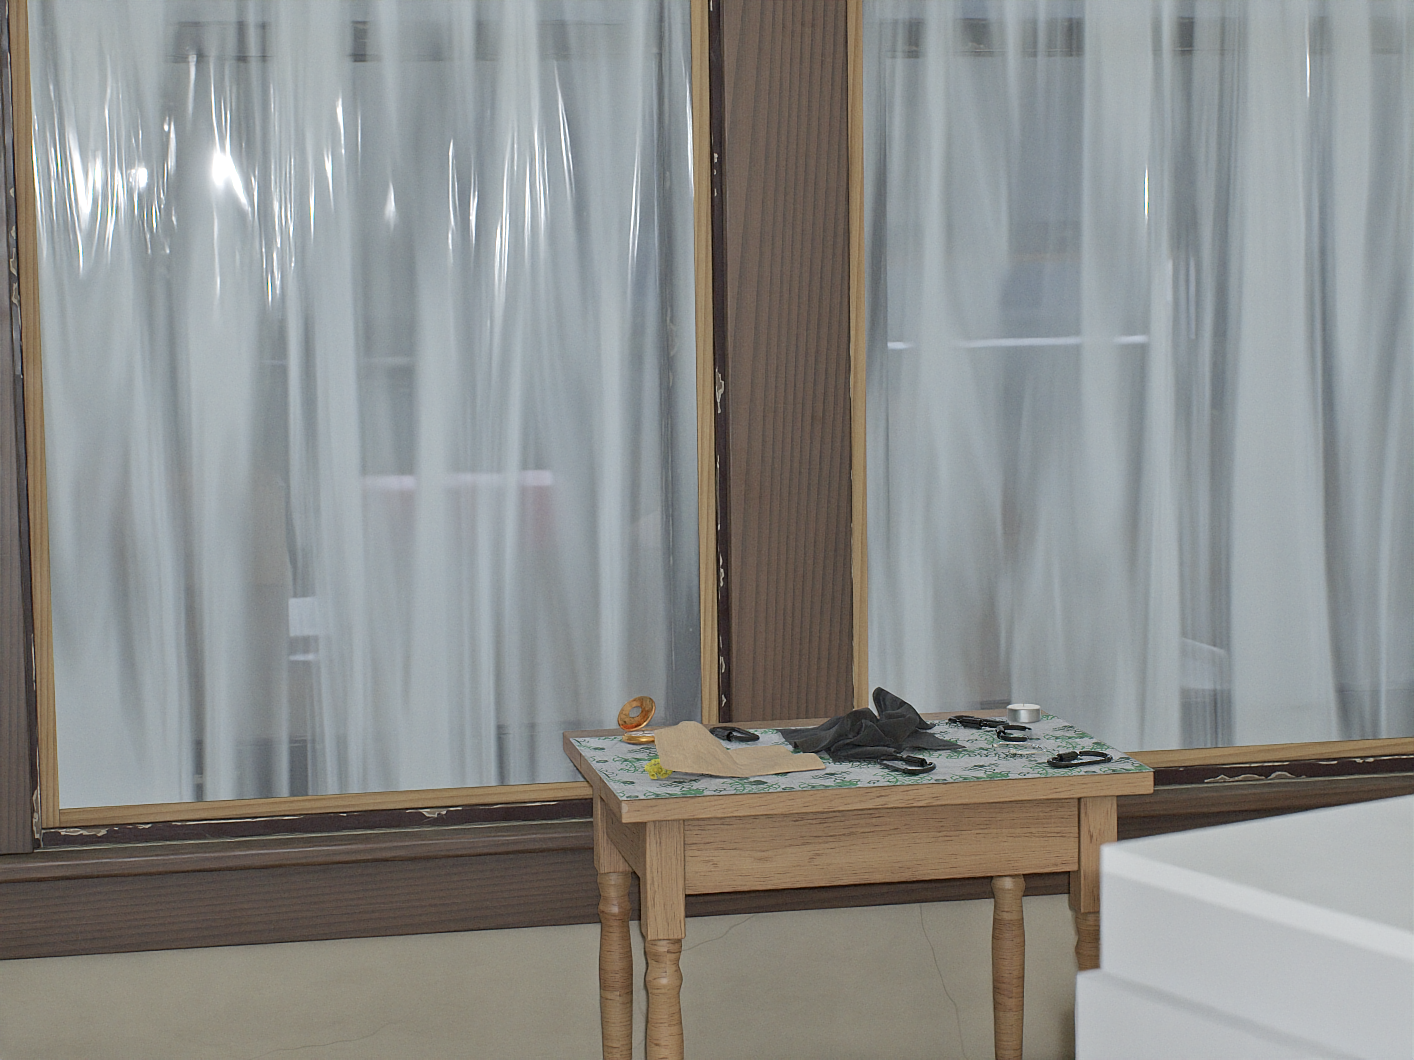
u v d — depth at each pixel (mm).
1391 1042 1441
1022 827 3131
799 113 3432
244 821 3425
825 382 3471
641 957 3522
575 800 3503
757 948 3549
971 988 3606
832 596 3500
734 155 3422
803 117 3433
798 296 3454
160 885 3389
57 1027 3399
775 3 3413
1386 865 1566
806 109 3433
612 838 3313
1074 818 3141
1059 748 3242
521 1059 3508
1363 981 1455
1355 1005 1461
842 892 3545
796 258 3449
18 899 3360
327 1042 3461
